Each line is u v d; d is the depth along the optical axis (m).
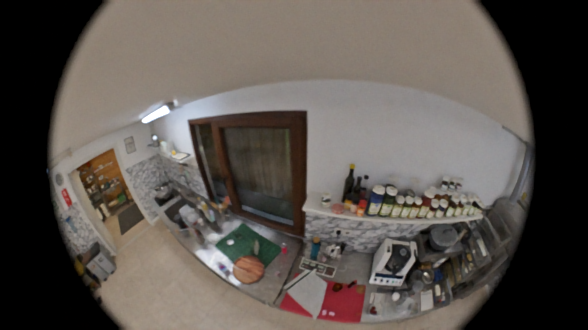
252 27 0.150
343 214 0.758
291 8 0.109
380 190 0.641
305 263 0.991
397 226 0.839
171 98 0.609
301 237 1.277
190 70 0.279
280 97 0.840
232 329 0.625
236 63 0.327
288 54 0.300
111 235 0.919
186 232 1.196
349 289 0.731
